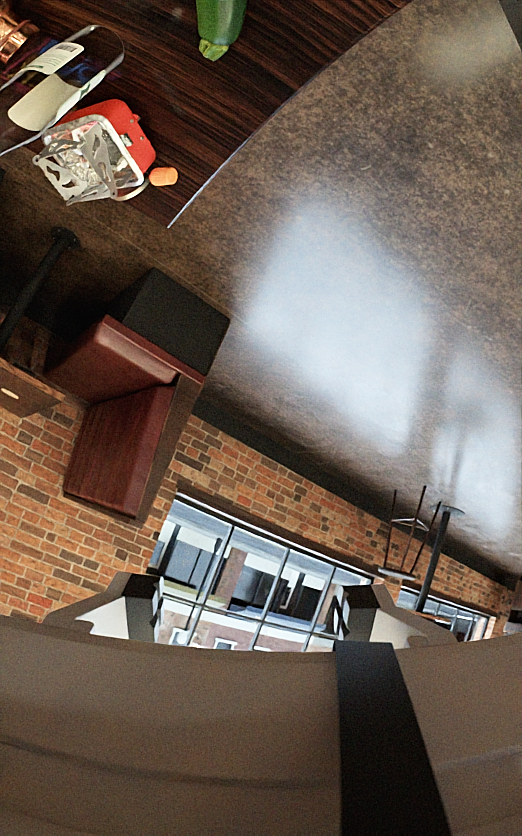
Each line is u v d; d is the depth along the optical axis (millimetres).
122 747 58
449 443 2704
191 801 50
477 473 2982
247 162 1298
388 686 71
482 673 77
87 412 2892
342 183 1255
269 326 2218
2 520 2590
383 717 60
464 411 2269
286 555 4107
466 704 68
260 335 2331
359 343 2071
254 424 3683
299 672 82
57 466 2849
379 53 795
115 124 356
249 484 3746
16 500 2661
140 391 2230
